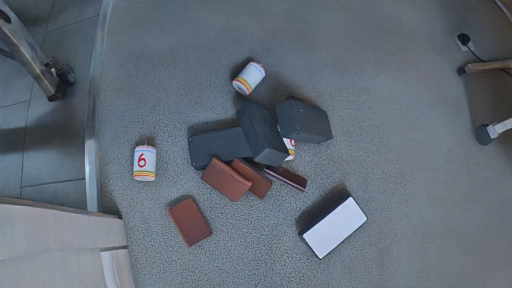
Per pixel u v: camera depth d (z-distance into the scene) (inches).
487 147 27.16
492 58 32.72
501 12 37.11
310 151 26.37
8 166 24.19
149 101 27.69
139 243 22.60
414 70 30.50
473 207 24.40
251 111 23.68
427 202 24.69
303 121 22.68
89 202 23.51
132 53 29.85
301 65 29.81
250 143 22.64
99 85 28.18
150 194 24.32
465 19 35.43
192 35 30.87
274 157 22.34
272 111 27.72
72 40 30.68
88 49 30.09
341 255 22.88
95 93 27.74
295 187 22.89
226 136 24.76
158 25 31.41
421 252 22.78
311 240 21.71
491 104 29.54
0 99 27.25
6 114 26.52
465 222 23.79
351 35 31.80
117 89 28.10
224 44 30.49
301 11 32.82
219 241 23.12
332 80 29.29
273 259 22.70
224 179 23.33
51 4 33.46
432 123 27.98
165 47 30.19
